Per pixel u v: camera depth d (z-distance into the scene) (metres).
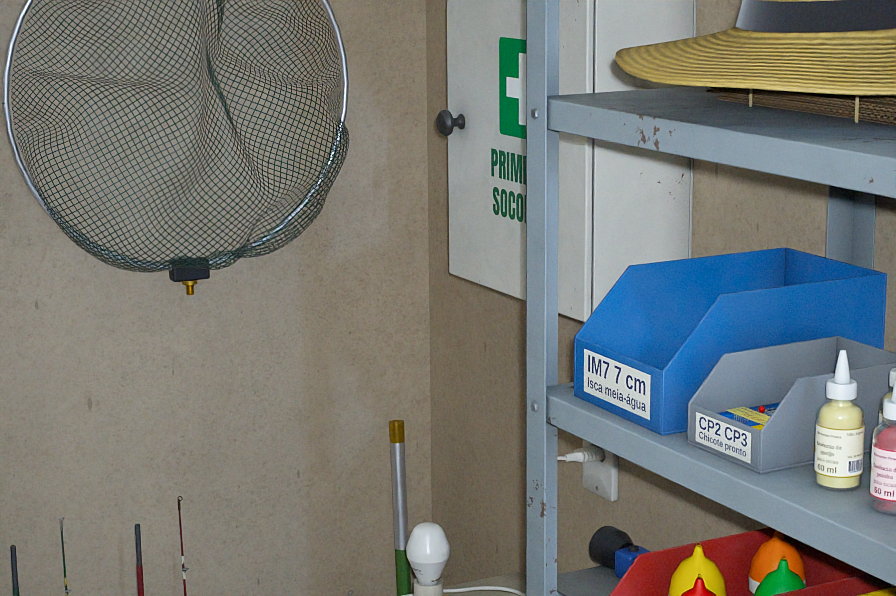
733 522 2.146
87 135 2.490
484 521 2.714
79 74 2.469
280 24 2.594
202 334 2.627
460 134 2.326
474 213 2.316
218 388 2.656
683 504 2.236
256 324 2.665
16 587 2.419
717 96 1.620
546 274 1.668
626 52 1.530
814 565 1.784
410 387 2.810
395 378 2.795
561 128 1.622
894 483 1.346
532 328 1.699
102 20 2.470
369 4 2.654
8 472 2.527
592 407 1.653
